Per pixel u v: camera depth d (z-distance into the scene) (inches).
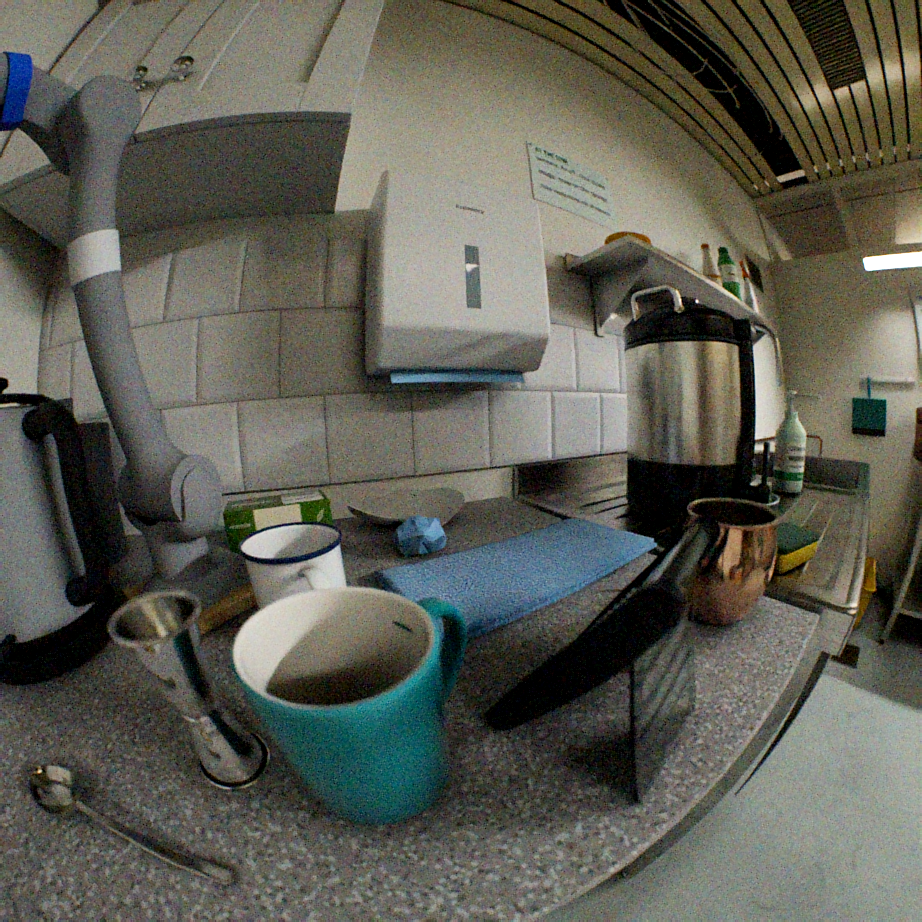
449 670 6.23
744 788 15.98
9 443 3.29
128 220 10.91
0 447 2.96
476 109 22.22
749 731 3.86
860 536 9.92
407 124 20.02
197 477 8.84
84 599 4.88
